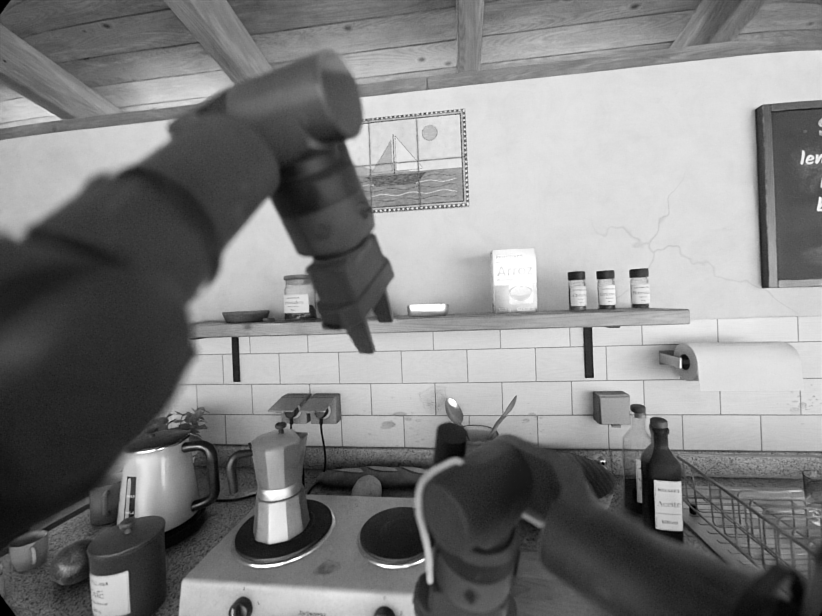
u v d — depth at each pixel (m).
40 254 0.109
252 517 0.700
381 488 0.874
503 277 0.898
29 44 1.216
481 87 1.024
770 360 0.816
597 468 0.835
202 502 0.797
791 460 0.912
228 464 0.615
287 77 0.258
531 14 1.155
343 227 0.320
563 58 1.332
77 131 1.191
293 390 1.092
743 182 0.940
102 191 0.165
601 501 0.693
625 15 1.165
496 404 1.016
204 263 0.193
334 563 0.579
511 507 0.321
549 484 0.328
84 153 1.188
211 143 0.209
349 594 0.522
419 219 1.049
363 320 0.362
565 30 1.215
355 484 0.862
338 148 0.350
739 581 0.199
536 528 0.758
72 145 1.193
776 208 0.915
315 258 0.358
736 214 0.943
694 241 0.956
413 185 1.042
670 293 0.964
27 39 1.195
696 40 1.148
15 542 0.102
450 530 0.299
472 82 1.184
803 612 0.171
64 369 0.097
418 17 1.158
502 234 1.019
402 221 1.055
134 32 1.192
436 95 1.040
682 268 0.960
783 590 0.541
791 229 0.911
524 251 0.894
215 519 0.835
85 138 1.187
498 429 1.016
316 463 1.072
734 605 0.186
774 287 0.910
